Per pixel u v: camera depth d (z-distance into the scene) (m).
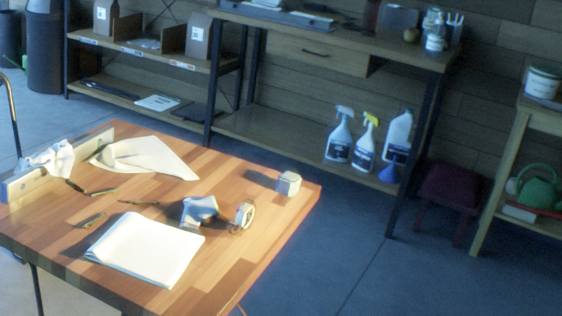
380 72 2.738
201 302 1.015
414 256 2.289
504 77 2.265
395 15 2.476
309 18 2.453
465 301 1.986
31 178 1.383
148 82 3.958
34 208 1.323
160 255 1.146
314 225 2.556
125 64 4.060
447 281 2.111
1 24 4.593
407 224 2.530
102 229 1.243
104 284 1.070
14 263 2.332
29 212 1.307
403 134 2.514
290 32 2.469
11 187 1.331
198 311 0.993
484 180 2.470
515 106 2.261
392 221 2.387
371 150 2.462
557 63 2.065
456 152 2.546
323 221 2.585
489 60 2.297
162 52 3.390
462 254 2.278
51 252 1.165
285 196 1.363
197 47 3.301
